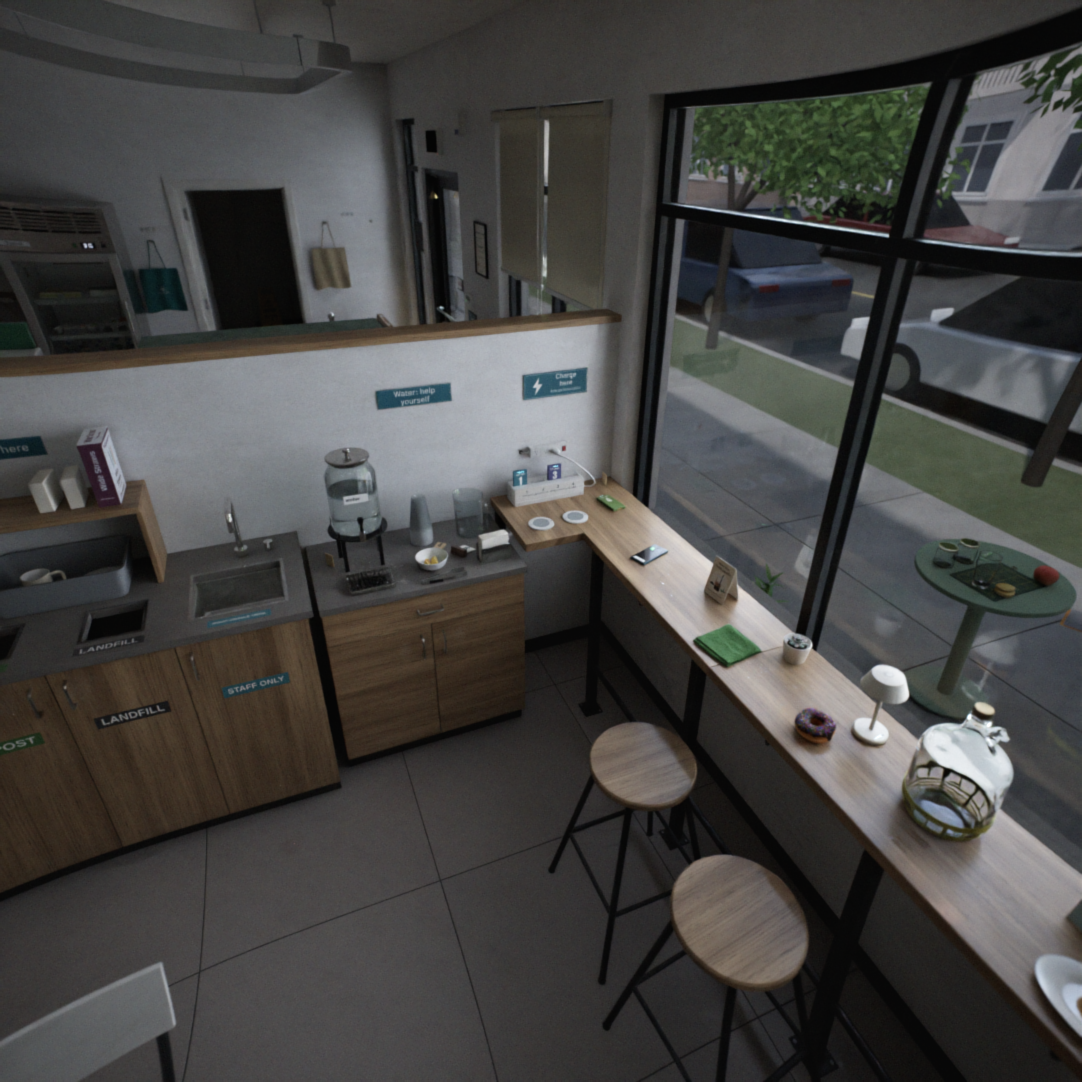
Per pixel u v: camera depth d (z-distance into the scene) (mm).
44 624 2308
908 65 1644
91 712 2267
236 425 2581
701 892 1764
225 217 8827
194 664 2289
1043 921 1473
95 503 2372
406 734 2972
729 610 2383
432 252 5796
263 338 2585
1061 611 2834
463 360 2794
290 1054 2095
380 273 6723
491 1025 2140
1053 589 2956
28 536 2490
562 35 2995
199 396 2487
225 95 5662
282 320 10020
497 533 2776
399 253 6705
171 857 2633
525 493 3036
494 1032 2124
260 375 2532
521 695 3128
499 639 2923
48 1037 1494
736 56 2047
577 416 3118
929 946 2005
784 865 2579
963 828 1558
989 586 2968
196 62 5523
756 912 1719
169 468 2562
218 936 2378
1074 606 4064
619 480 3263
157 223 5873
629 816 2052
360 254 6578
